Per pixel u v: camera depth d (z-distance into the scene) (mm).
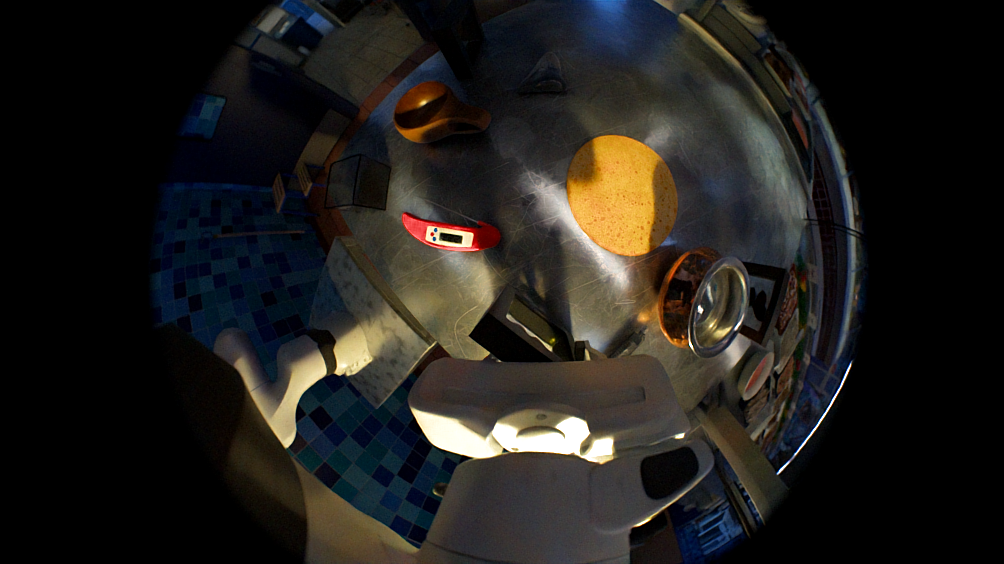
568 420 94
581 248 264
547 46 214
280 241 903
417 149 273
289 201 1129
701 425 228
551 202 261
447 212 281
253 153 513
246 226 614
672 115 206
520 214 268
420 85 201
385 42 1012
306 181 1046
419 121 251
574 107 233
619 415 91
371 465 567
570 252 267
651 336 266
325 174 1298
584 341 195
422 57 1029
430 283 300
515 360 168
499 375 147
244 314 448
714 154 201
